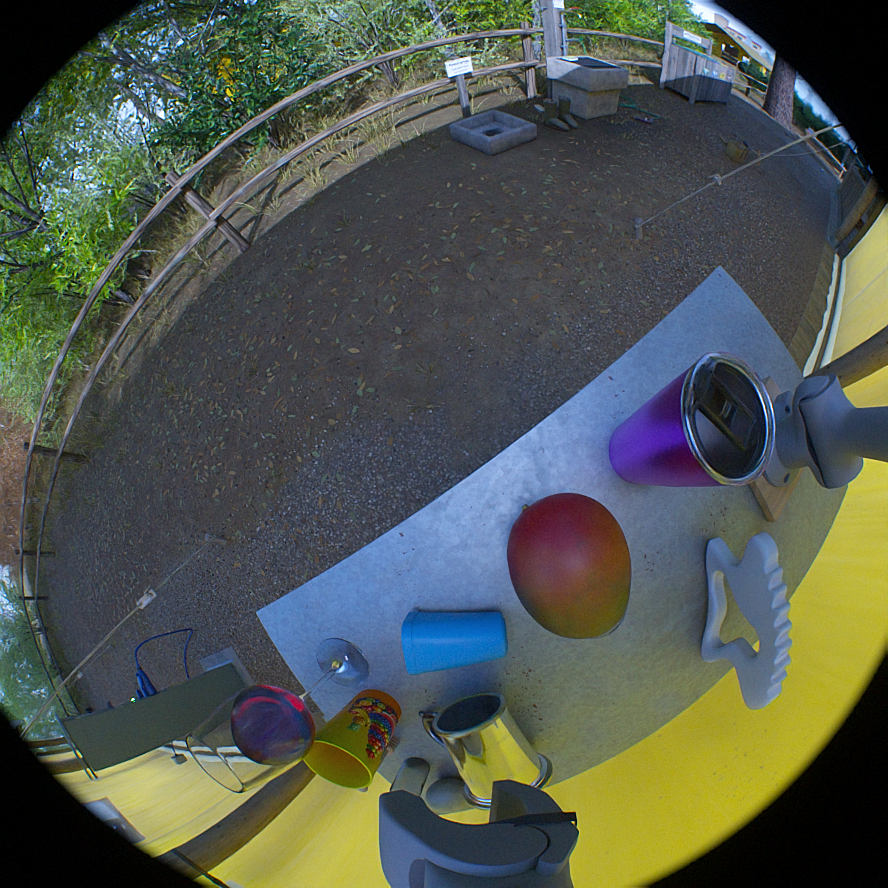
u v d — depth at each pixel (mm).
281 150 2068
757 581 147
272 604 353
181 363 1632
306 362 1351
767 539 151
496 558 309
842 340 533
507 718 217
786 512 216
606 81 988
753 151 959
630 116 1285
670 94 1336
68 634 1792
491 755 183
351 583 337
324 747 210
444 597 311
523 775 168
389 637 313
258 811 305
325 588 342
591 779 303
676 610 242
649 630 245
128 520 1520
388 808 78
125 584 1444
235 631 1159
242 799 485
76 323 1066
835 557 221
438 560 322
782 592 115
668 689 213
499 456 331
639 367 312
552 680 259
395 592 324
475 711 263
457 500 331
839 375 385
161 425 1566
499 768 174
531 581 221
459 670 286
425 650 247
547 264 1188
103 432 1848
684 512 266
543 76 1537
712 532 250
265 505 1250
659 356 308
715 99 1082
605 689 239
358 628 323
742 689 111
